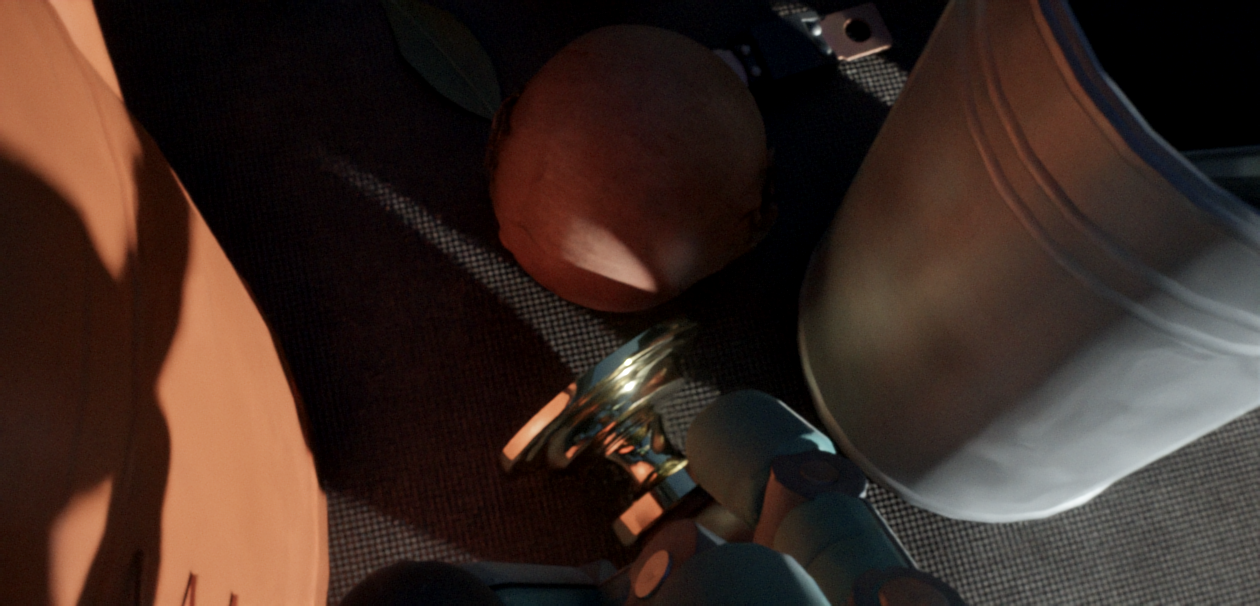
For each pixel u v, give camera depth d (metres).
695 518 0.320
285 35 0.408
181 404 0.217
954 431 0.310
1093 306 0.230
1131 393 0.252
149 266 0.211
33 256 0.175
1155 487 0.380
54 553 0.174
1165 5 0.303
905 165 0.272
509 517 0.366
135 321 0.198
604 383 0.317
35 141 0.183
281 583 0.290
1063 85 0.200
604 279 0.337
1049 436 0.287
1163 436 0.279
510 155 0.340
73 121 0.196
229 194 0.391
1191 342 0.221
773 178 0.356
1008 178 0.226
